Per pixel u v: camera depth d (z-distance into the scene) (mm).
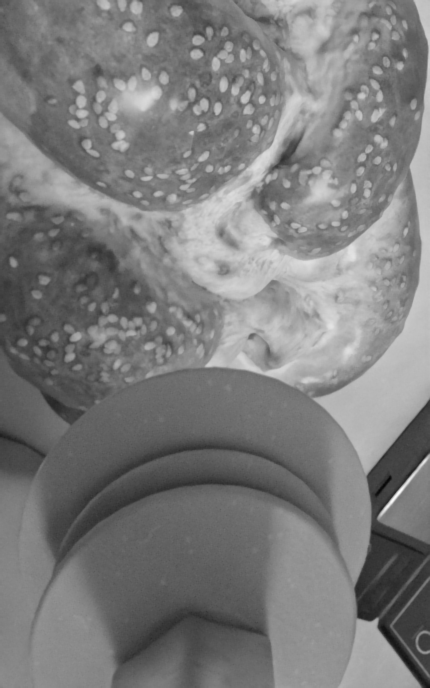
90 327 215
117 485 76
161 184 205
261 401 84
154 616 70
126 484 76
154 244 236
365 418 405
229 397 83
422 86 244
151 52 188
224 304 255
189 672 63
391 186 241
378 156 233
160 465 77
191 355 235
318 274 276
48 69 186
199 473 77
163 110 192
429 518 444
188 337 233
